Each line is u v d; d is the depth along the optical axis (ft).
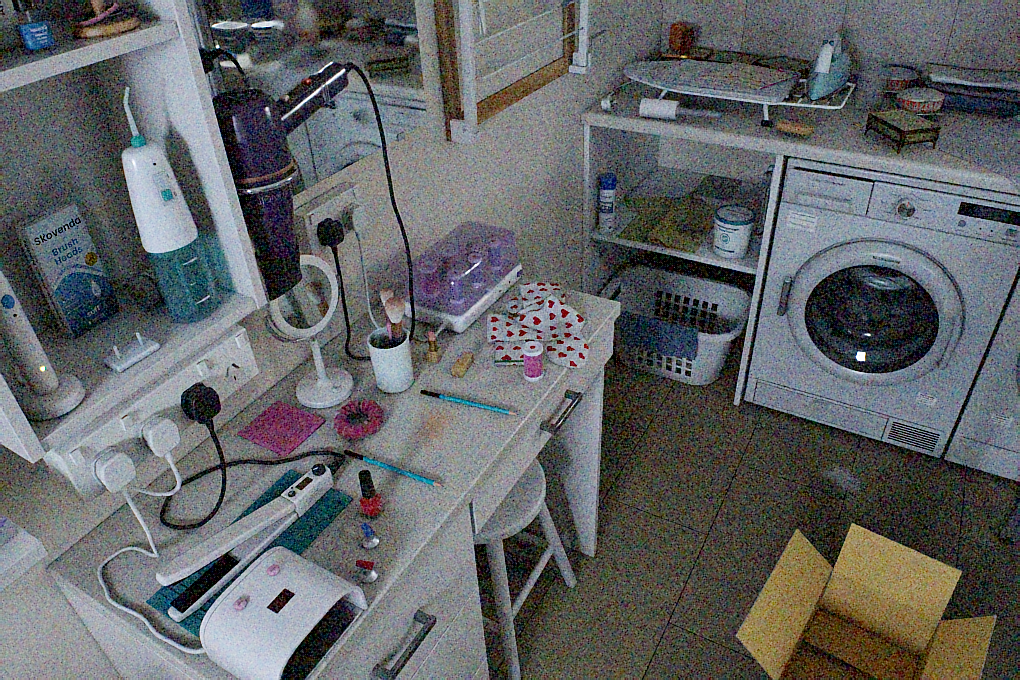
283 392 4.118
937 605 5.049
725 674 5.348
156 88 2.606
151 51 2.511
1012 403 6.277
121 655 3.362
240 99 2.749
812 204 6.172
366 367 4.275
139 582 3.092
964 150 5.721
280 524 3.258
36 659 3.252
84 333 2.845
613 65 7.187
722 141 6.261
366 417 3.910
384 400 4.023
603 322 4.548
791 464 7.048
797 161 6.134
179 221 2.663
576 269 7.752
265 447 3.743
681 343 7.582
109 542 3.277
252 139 2.754
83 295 2.804
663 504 6.719
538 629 5.733
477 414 3.896
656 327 7.637
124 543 3.270
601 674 5.401
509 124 5.731
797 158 6.139
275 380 4.190
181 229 2.678
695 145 8.624
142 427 2.715
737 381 7.616
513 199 6.119
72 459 2.505
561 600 5.940
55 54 2.074
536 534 6.505
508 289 4.911
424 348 4.404
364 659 3.079
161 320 2.905
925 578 5.084
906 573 5.154
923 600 5.099
